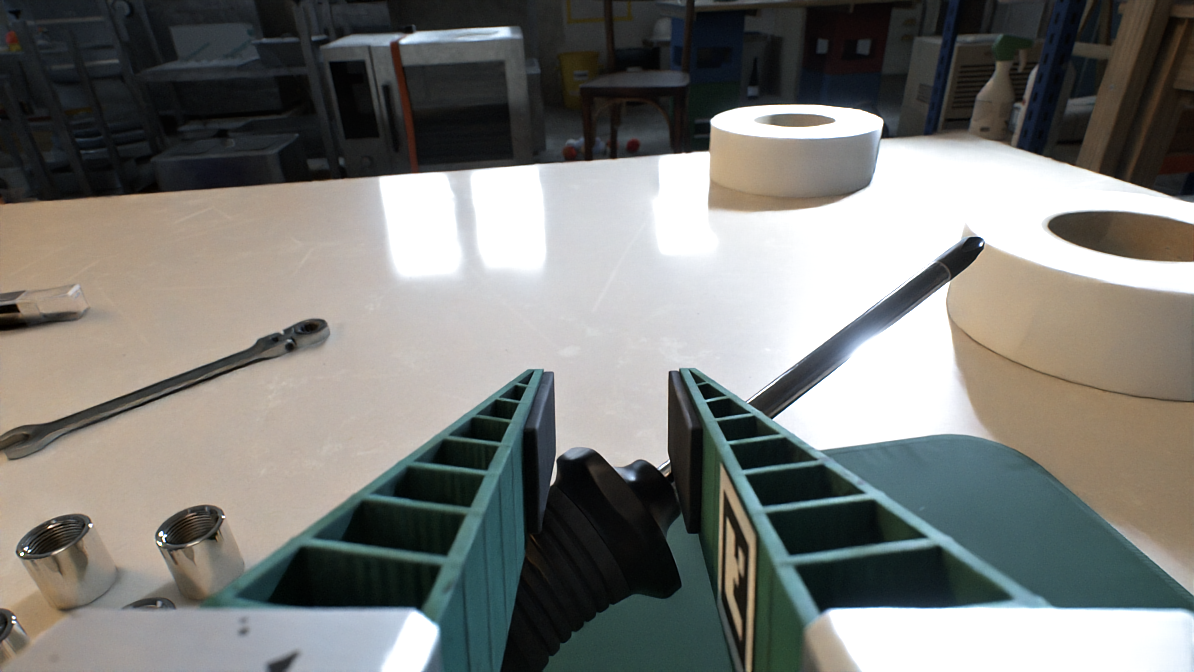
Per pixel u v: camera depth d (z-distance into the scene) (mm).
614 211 581
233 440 306
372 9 4225
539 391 113
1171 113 1256
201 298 450
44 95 2790
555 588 104
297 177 2750
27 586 234
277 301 441
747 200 593
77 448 305
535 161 3093
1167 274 299
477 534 61
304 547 59
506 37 2423
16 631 191
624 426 304
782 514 64
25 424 324
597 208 590
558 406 320
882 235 504
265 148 2600
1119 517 243
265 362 369
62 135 2870
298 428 313
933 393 317
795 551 66
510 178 691
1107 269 307
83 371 368
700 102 3615
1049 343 321
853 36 3545
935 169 656
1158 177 2232
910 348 355
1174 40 1200
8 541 254
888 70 4896
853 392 321
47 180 2899
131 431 316
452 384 342
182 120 3542
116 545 250
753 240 505
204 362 372
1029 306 324
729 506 72
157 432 314
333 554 58
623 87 2404
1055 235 347
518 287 446
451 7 4889
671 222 549
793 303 408
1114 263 313
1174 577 218
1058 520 238
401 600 57
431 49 2385
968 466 265
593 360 357
